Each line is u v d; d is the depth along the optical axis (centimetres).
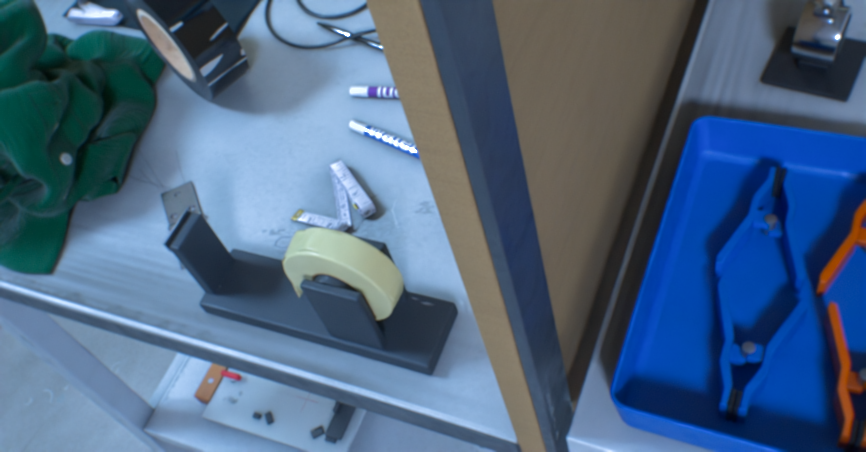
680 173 64.3
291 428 126.9
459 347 68.6
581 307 64.1
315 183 82.0
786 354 58.4
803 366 57.6
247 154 86.2
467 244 42.0
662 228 61.7
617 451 57.2
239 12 99.3
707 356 59.4
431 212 77.1
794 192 65.5
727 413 55.6
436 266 73.6
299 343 72.0
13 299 84.2
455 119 34.1
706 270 63.2
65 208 84.2
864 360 57.0
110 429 172.5
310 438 125.1
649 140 76.5
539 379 52.9
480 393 66.0
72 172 82.1
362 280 62.1
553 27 44.2
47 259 83.0
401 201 78.6
